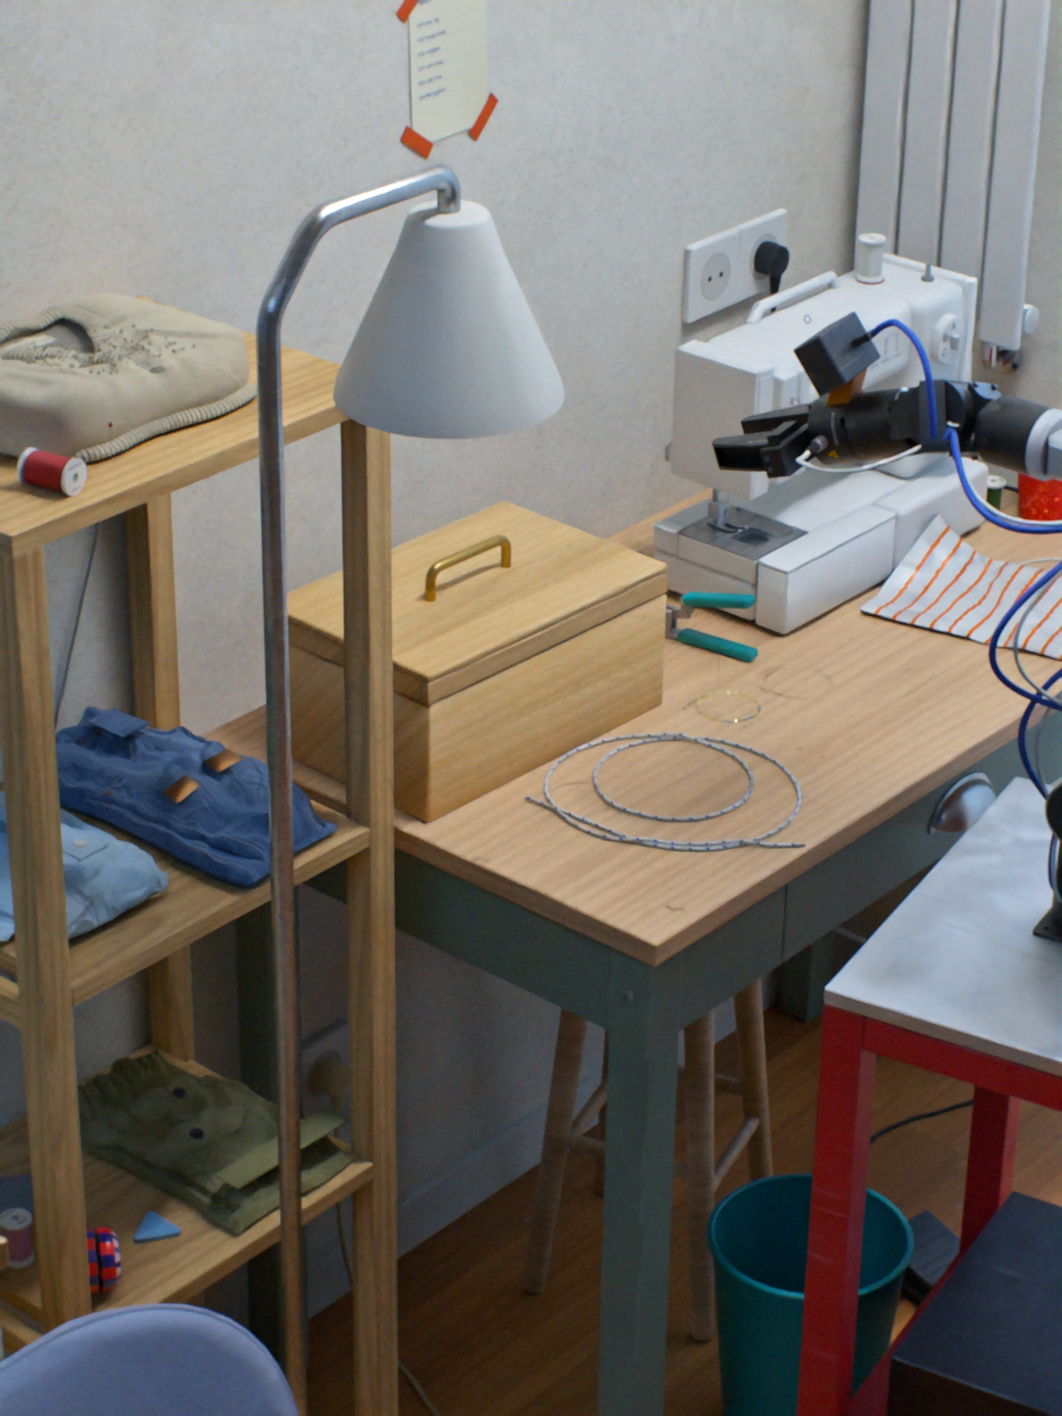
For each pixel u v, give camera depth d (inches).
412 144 116.60
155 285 108.92
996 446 102.76
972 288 130.45
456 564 117.43
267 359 89.04
